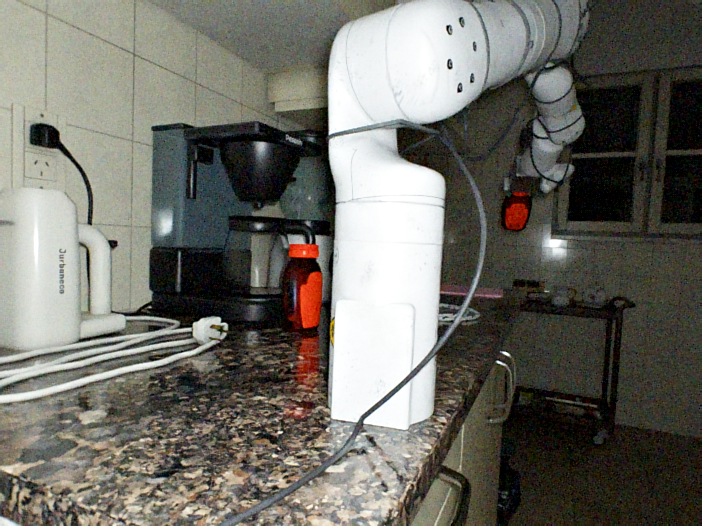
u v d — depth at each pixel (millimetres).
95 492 245
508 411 912
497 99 2967
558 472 2120
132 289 820
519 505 1835
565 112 849
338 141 362
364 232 347
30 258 512
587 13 629
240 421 347
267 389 422
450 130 1249
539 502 1863
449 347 626
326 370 491
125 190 794
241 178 755
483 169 3017
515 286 2617
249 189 761
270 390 419
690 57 2543
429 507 478
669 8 2575
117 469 269
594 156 2732
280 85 1128
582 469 2159
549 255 2871
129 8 779
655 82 2623
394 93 342
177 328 673
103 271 621
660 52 2599
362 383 351
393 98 346
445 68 326
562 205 2808
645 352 2677
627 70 2667
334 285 375
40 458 278
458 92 347
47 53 661
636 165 2644
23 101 635
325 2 784
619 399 2740
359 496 252
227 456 291
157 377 443
